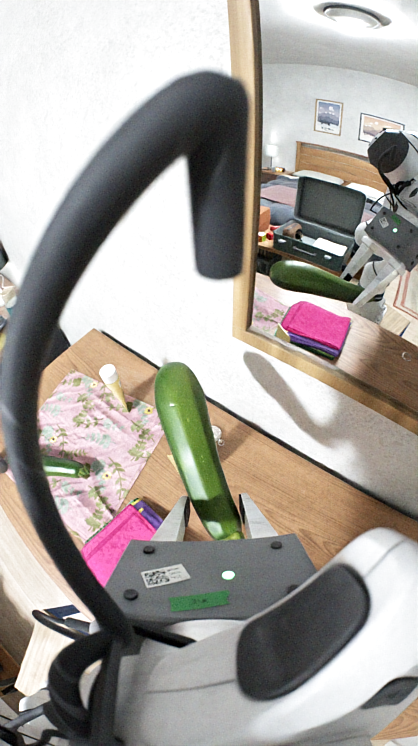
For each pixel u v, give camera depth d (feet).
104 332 2.517
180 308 1.458
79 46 0.480
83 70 0.601
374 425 1.087
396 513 1.279
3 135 1.245
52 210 1.594
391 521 1.253
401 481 1.185
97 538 1.267
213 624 0.210
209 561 0.353
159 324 1.723
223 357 1.517
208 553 0.376
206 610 0.240
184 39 0.397
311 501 1.417
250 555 0.362
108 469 1.596
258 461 1.607
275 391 1.419
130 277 1.561
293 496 1.449
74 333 3.353
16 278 3.914
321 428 1.368
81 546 1.275
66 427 1.794
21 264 3.102
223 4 0.242
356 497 1.394
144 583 0.293
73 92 0.724
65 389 2.010
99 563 1.141
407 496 1.223
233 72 0.416
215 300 1.240
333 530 1.287
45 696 0.507
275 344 1.091
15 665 1.479
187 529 1.363
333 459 1.487
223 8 0.257
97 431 1.773
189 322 1.495
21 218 2.071
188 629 0.205
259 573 0.311
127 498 1.483
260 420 1.732
